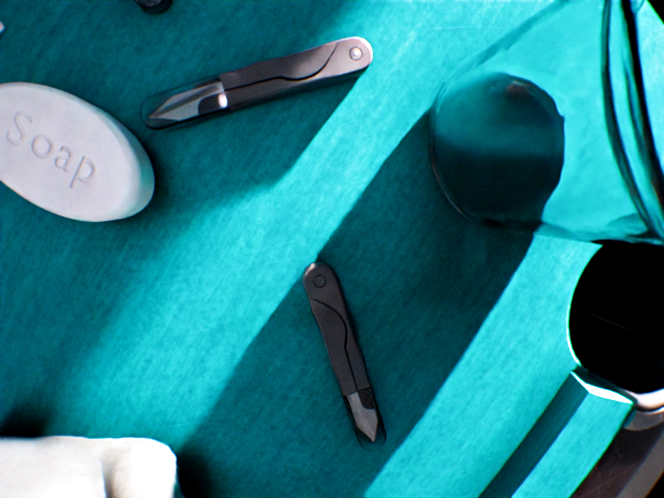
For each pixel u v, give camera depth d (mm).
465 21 184
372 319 201
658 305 243
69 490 142
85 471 154
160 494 151
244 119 178
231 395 197
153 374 190
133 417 192
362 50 170
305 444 207
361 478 216
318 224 190
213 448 200
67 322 180
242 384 197
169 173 177
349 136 185
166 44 168
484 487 230
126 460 162
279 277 191
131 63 167
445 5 182
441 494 226
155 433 195
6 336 177
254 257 188
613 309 293
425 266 201
